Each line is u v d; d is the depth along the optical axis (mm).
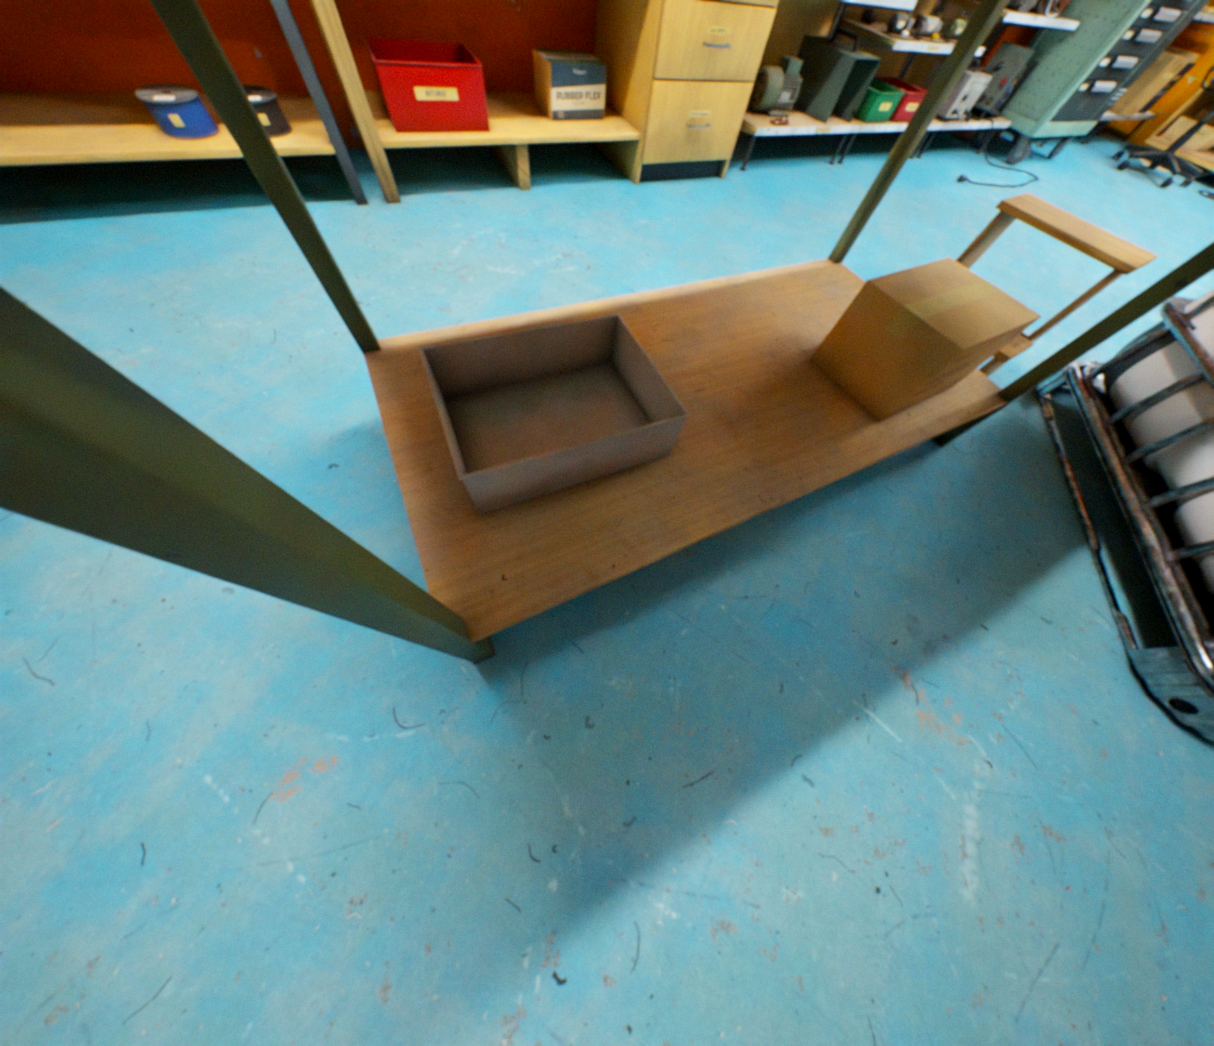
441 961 494
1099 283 926
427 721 622
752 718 682
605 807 593
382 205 1402
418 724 619
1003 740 713
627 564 600
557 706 655
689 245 1523
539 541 602
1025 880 610
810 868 585
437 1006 475
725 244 1563
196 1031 444
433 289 1190
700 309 977
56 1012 439
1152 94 2950
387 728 611
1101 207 2391
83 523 124
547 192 1609
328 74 1419
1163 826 672
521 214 1490
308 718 606
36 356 98
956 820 640
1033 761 701
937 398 907
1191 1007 557
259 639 653
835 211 1867
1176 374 948
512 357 707
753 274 1097
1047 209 995
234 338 990
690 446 739
